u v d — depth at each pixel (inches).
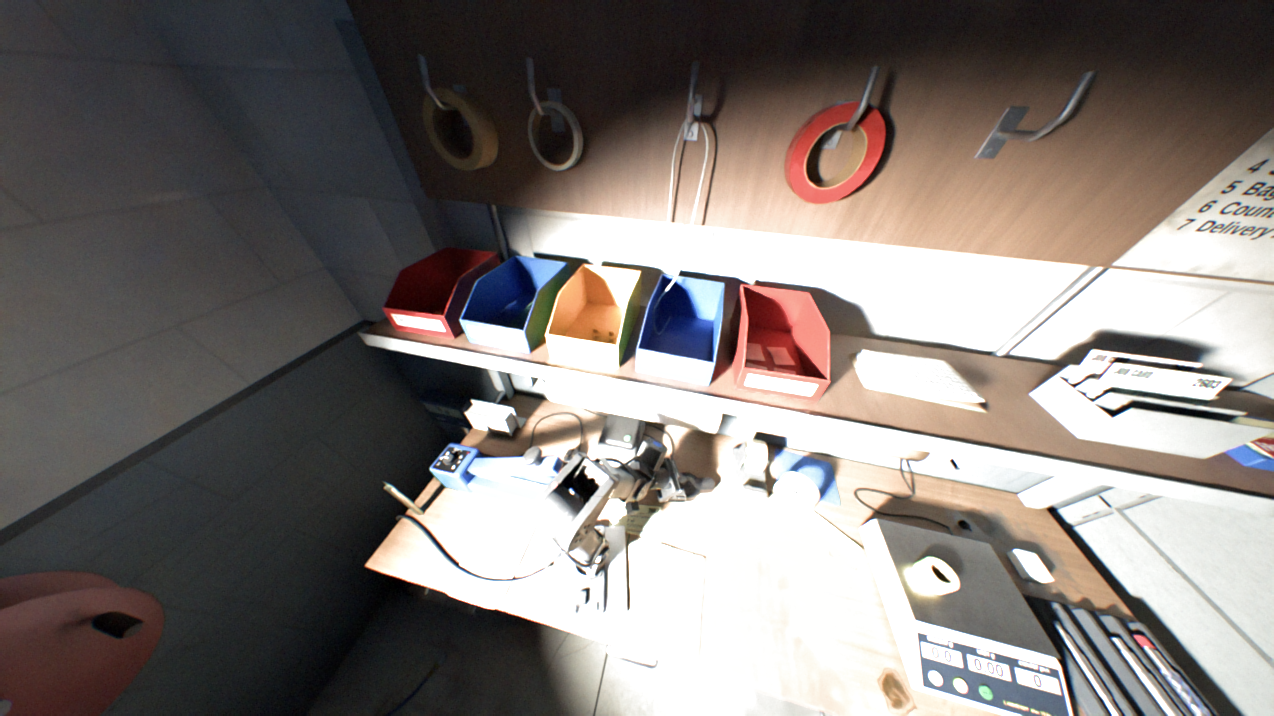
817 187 17.43
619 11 15.92
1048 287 21.46
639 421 35.98
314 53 21.80
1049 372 22.88
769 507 33.53
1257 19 12.20
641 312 27.39
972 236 19.02
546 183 22.57
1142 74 13.67
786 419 19.18
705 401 19.73
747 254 24.52
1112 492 32.01
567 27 16.75
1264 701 22.98
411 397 51.59
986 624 23.73
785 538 31.13
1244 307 19.79
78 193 21.40
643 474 27.57
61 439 22.28
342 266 35.72
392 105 21.33
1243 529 24.93
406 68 19.68
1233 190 15.36
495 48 18.03
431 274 26.33
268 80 23.71
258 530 34.39
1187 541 27.42
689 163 19.74
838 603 27.12
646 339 22.65
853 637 25.38
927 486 36.17
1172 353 22.52
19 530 21.34
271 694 38.41
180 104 24.83
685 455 38.19
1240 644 24.25
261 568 35.24
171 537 28.20
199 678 31.65
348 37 19.20
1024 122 15.39
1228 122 14.02
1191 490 15.98
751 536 31.15
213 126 26.63
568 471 18.46
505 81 18.99
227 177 27.89
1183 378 17.01
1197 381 16.95
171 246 25.54
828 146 17.57
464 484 31.42
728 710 44.85
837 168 18.25
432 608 52.56
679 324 25.81
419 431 54.47
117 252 23.21
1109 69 13.77
